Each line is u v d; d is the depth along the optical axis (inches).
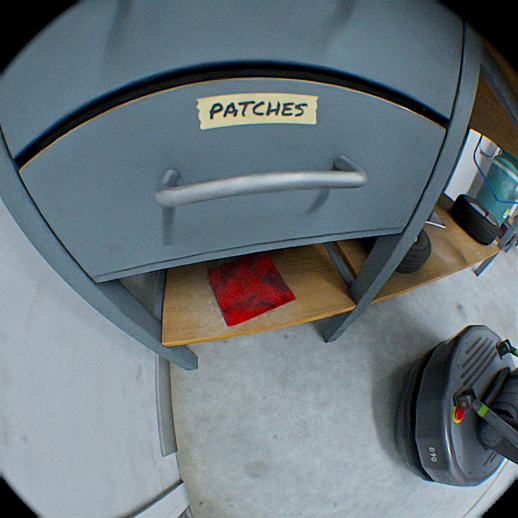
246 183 3.97
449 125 3.91
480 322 22.12
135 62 2.04
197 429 17.26
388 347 22.68
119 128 3.25
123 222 5.51
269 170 5.42
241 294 16.12
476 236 21.56
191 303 16.14
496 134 9.50
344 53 2.56
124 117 3.08
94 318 11.02
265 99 3.67
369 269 13.17
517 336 16.83
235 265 18.10
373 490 10.50
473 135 22.81
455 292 27.33
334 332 20.88
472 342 12.11
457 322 23.25
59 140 2.59
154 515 5.57
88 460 4.82
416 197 7.11
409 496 8.07
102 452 6.31
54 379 5.62
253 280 17.00
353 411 17.97
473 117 11.04
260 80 3.24
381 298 16.06
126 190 4.71
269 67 3.91
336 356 22.72
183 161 4.61
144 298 20.40
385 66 2.67
